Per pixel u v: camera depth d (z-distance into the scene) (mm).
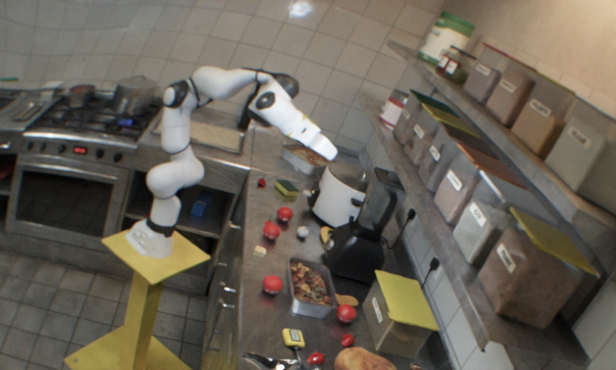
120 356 2341
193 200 2933
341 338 1779
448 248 1398
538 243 1100
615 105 1245
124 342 2282
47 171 2202
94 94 2507
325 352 1690
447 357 1814
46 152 2125
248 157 2576
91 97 2381
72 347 2338
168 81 2662
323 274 1950
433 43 1956
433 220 1507
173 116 1687
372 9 2579
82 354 2326
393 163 1856
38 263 2607
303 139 1490
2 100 2132
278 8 2480
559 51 1512
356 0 2520
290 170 2656
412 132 1984
